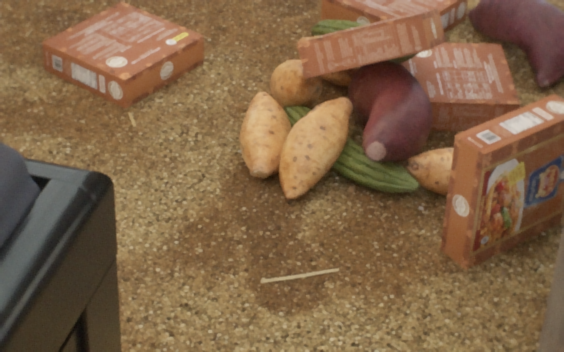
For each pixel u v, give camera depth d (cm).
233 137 136.1
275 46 152.4
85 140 134.8
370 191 129.0
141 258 119.1
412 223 124.8
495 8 149.2
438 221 125.2
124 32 146.5
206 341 110.2
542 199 121.3
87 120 137.9
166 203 126.2
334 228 123.8
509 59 151.8
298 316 113.2
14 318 43.3
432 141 136.8
